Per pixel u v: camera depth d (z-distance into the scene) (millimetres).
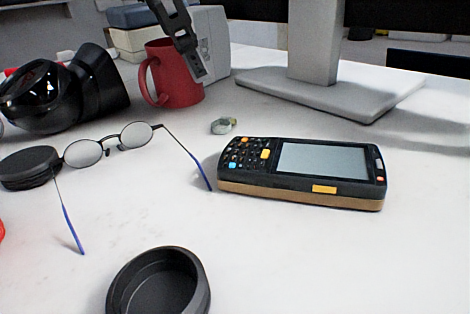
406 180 258
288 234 218
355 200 225
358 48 4491
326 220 226
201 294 160
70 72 391
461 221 214
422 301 167
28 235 242
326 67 407
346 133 337
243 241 216
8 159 309
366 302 170
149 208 257
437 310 162
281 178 236
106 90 411
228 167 255
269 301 175
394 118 358
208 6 498
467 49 3928
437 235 205
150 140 367
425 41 4432
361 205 227
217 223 234
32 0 2080
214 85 526
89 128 415
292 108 410
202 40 481
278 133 352
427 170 267
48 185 302
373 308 166
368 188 217
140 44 699
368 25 362
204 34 480
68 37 2427
